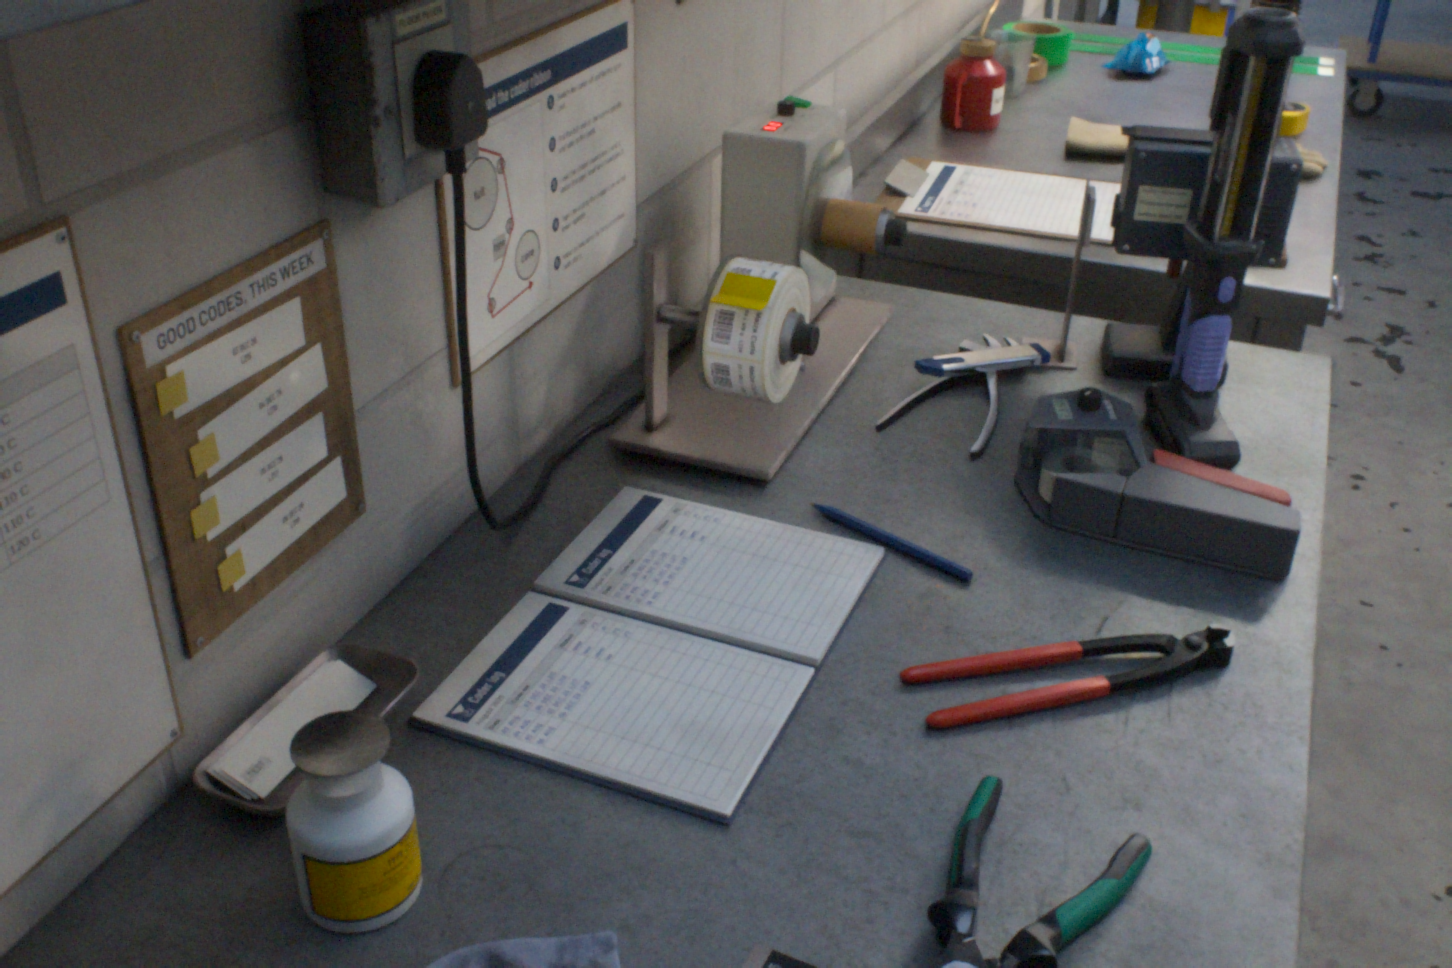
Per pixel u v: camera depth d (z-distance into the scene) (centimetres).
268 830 77.5
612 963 69.7
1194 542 101.7
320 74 77.4
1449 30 647.2
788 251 125.3
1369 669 232.6
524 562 100.8
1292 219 166.6
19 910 70.4
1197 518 100.8
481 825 78.1
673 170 129.2
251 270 76.3
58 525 66.9
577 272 113.8
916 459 114.9
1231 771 83.3
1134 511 102.5
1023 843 77.8
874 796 80.8
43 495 65.7
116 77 65.2
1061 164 183.0
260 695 85.8
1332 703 224.7
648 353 111.2
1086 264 154.8
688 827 78.4
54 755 69.9
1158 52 224.0
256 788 79.2
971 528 105.9
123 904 72.7
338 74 77.0
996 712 86.3
